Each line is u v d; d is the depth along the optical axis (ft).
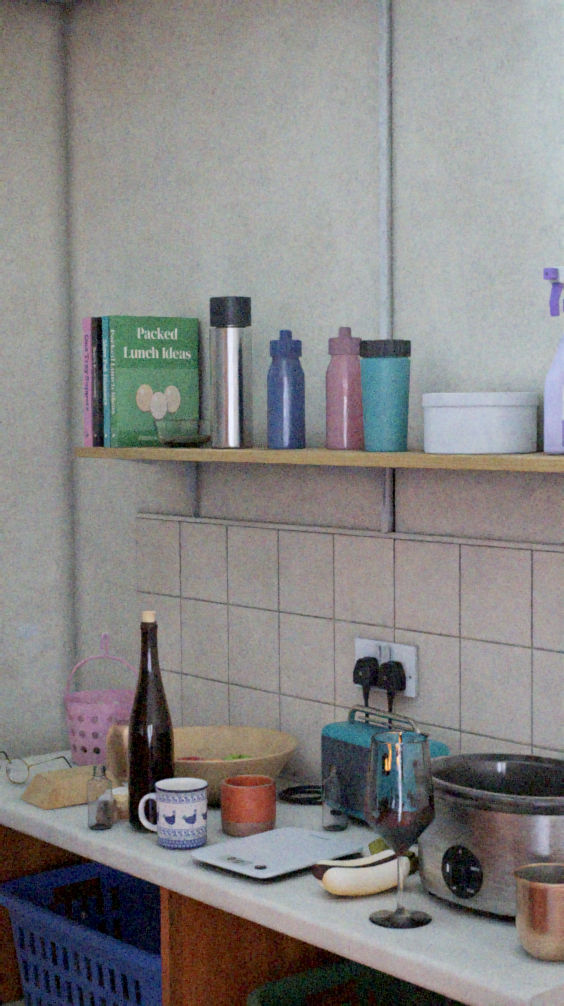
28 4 10.993
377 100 8.790
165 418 9.912
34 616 11.224
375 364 8.172
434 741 8.224
